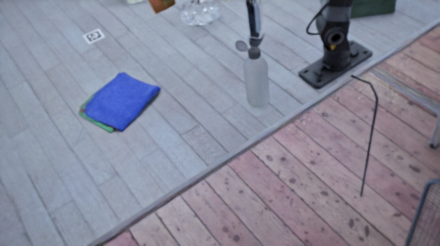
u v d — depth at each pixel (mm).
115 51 1307
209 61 1229
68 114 1151
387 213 1710
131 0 1453
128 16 1421
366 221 1698
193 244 1714
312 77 1127
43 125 1134
